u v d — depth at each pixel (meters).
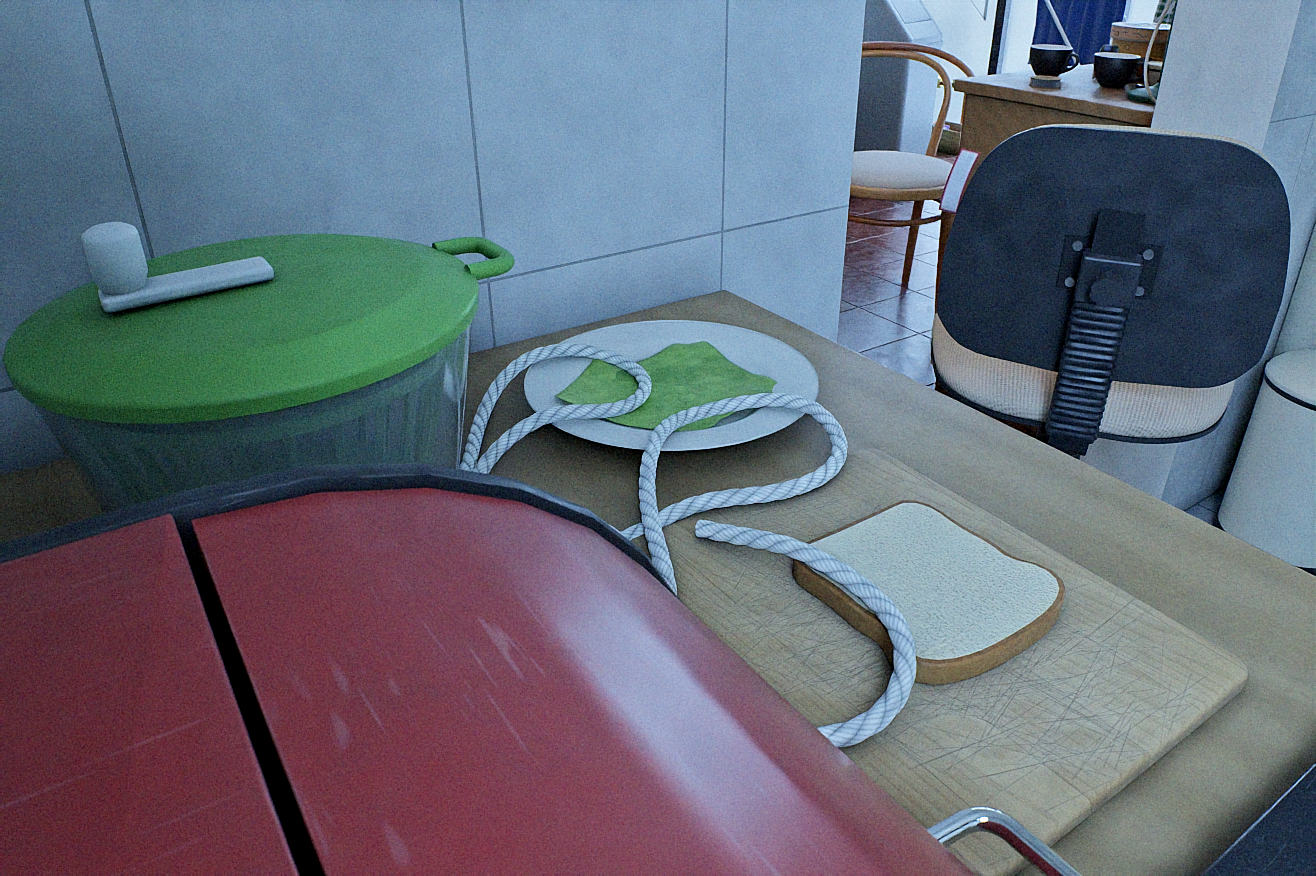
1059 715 0.400
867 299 2.960
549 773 0.176
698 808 0.177
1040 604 0.447
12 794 0.159
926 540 0.495
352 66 0.654
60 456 0.649
